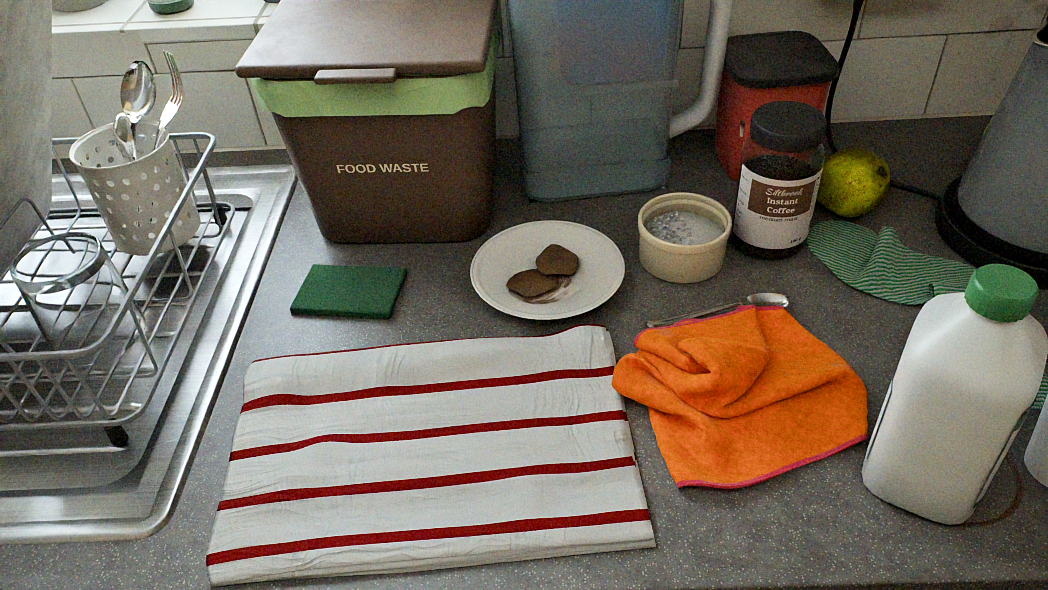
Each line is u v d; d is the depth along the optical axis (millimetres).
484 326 759
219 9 947
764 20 915
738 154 889
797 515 594
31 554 601
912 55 945
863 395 658
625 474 618
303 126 756
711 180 920
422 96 722
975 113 996
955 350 501
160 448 666
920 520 587
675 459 622
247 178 966
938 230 829
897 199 876
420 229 841
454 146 766
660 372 678
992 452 522
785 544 577
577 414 667
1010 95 735
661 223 814
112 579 583
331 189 808
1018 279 490
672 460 622
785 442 631
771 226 777
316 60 710
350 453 648
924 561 563
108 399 719
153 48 931
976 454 525
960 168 914
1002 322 492
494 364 707
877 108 989
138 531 607
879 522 587
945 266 787
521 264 815
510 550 576
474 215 833
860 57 946
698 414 641
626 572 567
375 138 762
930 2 904
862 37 930
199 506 625
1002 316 485
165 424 685
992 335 493
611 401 672
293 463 639
